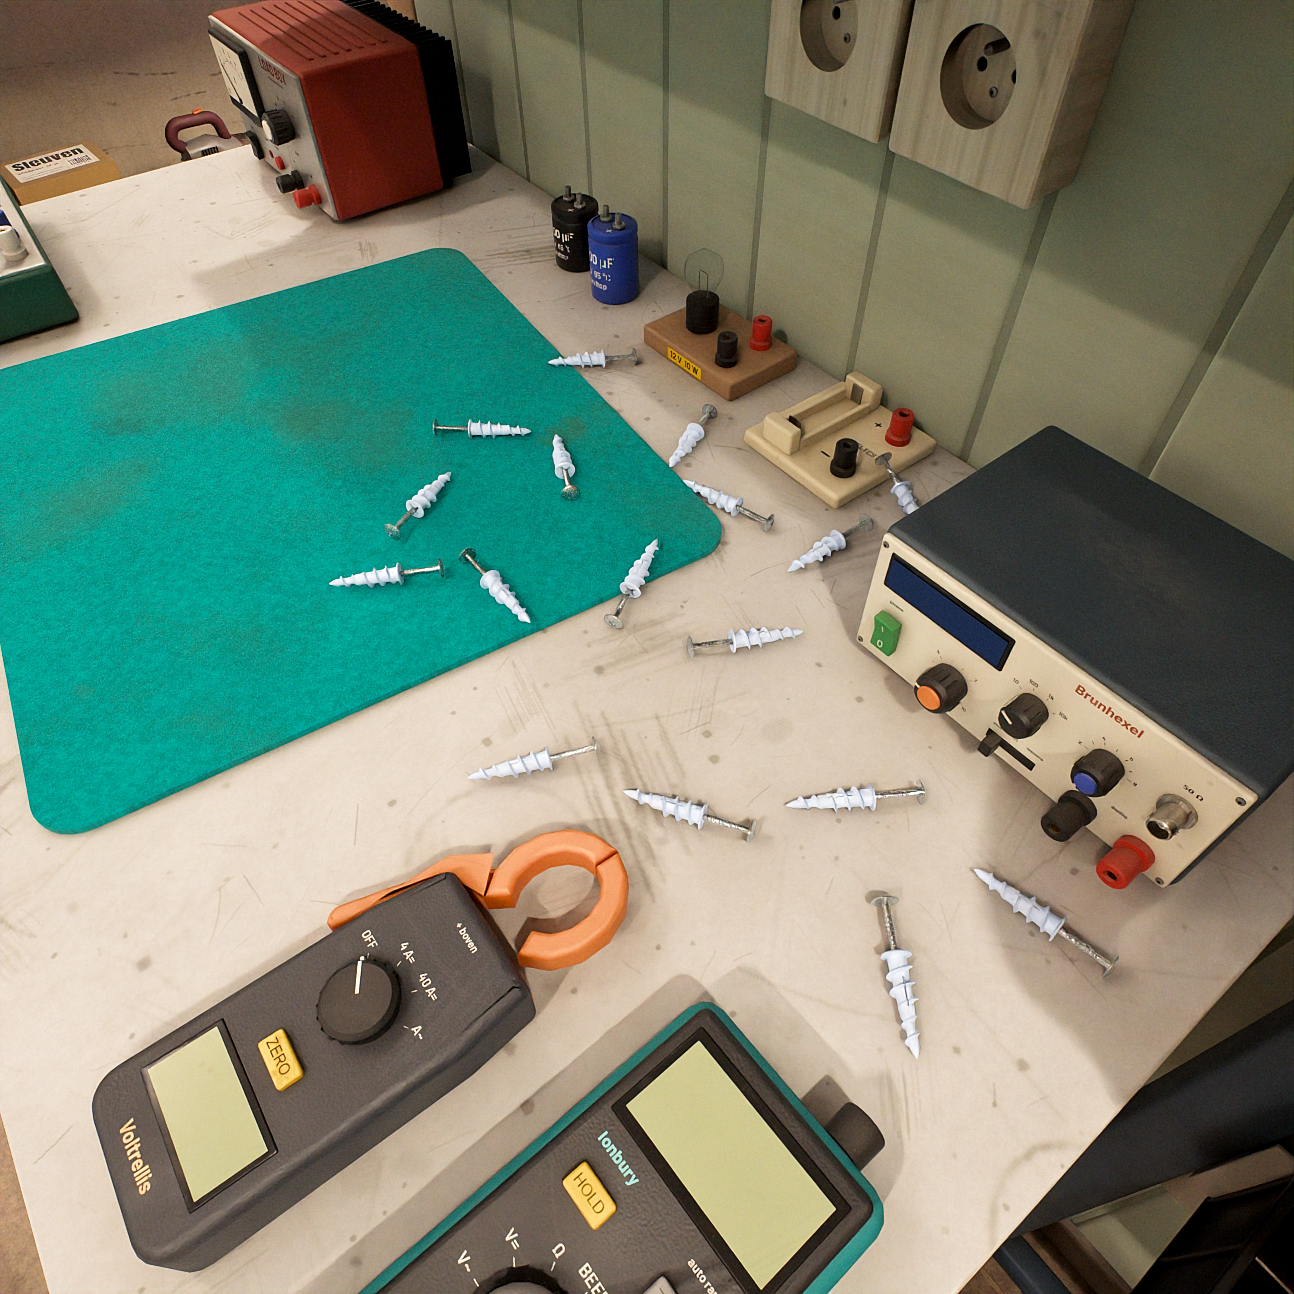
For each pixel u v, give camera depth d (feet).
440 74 2.291
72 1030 1.079
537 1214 0.843
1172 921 1.151
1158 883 1.150
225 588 1.522
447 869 1.126
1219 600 1.150
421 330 2.026
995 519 1.251
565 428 1.792
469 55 2.500
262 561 1.562
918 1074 1.039
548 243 2.308
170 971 1.123
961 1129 1.002
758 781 1.289
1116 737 1.087
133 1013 1.091
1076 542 1.220
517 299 2.135
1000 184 1.293
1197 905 1.165
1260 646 1.102
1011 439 1.642
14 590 1.524
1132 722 1.055
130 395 1.878
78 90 6.876
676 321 1.982
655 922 1.157
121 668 1.414
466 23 2.434
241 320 2.060
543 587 1.516
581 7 2.029
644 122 2.040
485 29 2.374
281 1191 0.903
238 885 1.195
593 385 1.910
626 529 1.604
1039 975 1.109
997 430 1.658
